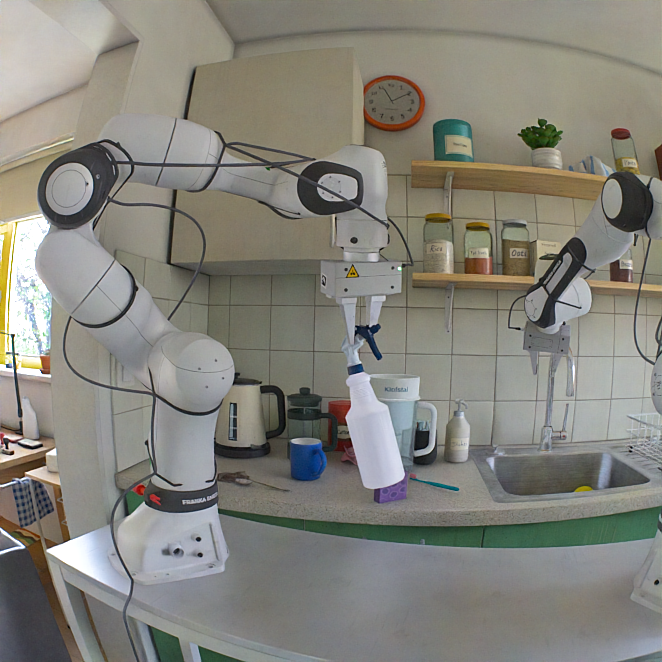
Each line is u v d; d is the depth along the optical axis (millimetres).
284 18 1449
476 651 434
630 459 1146
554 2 1133
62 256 542
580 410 1418
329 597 597
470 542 914
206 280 1587
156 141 558
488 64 1472
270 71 1262
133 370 690
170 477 658
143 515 645
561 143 1435
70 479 972
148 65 1041
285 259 1248
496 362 1469
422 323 1503
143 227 1160
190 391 607
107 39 914
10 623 641
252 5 1343
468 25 1422
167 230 1298
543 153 1284
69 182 470
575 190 1336
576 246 814
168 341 651
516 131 1461
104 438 992
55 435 978
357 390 839
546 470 1290
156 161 571
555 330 1099
